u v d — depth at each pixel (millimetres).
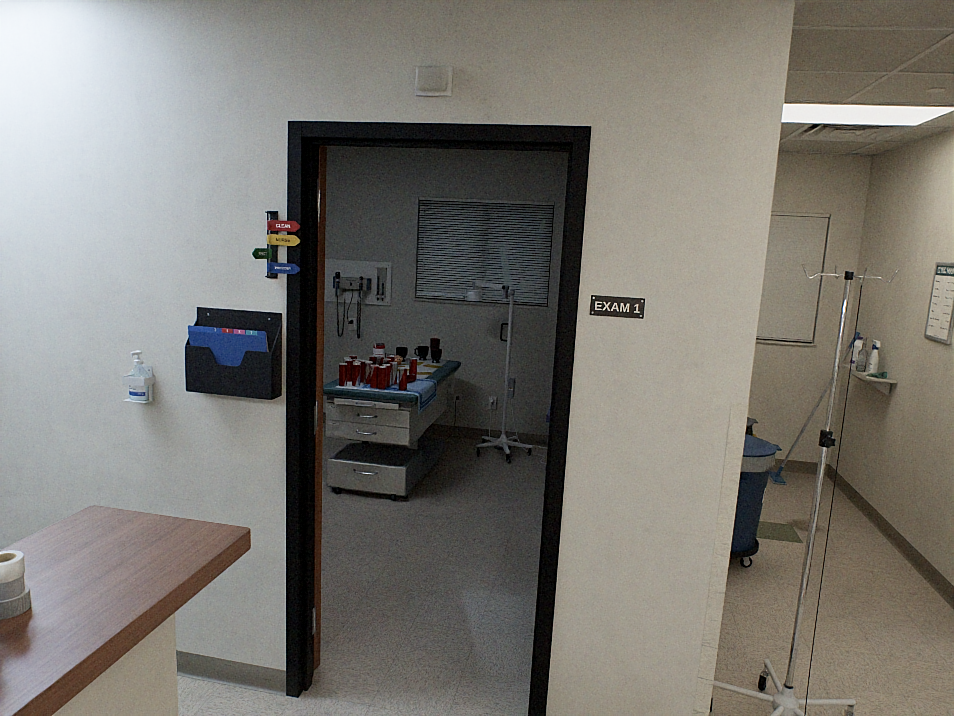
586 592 2321
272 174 2304
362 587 3464
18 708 714
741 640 3152
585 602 2328
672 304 2117
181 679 2675
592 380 2203
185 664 2695
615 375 2186
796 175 5332
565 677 2386
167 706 1198
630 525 2254
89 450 2627
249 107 2283
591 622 2335
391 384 4718
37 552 1057
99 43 2353
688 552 2230
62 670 781
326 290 6226
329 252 6186
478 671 2830
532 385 6013
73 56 2380
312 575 2610
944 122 3835
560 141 2094
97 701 1017
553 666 2389
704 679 2286
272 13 2217
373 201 6031
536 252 5841
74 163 2445
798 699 2531
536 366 5979
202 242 2395
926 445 3997
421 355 5739
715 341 2109
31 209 2510
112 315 2512
